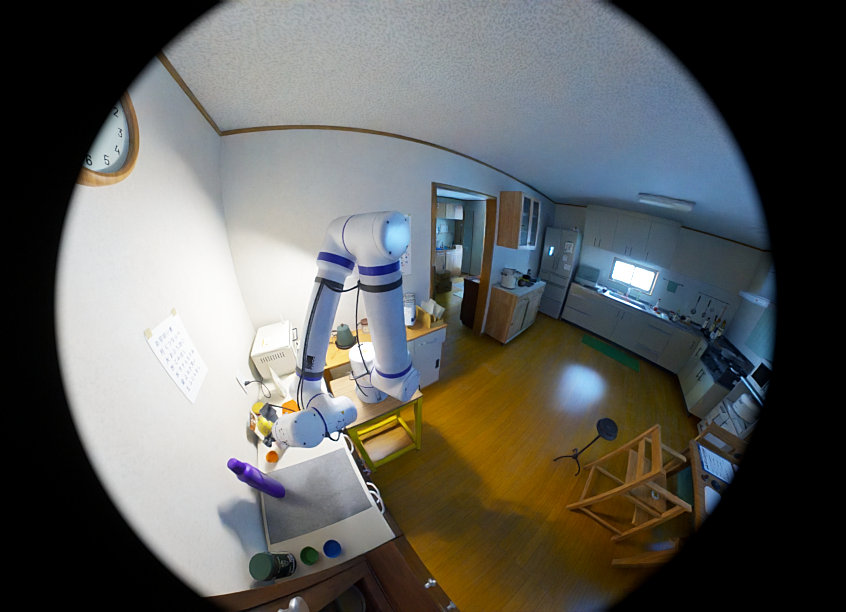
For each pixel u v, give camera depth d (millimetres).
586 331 2734
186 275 378
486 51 289
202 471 198
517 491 868
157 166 170
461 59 348
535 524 613
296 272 1130
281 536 246
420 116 829
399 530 600
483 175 1713
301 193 950
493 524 685
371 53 318
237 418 488
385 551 273
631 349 1935
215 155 494
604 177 1068
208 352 450
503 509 769
